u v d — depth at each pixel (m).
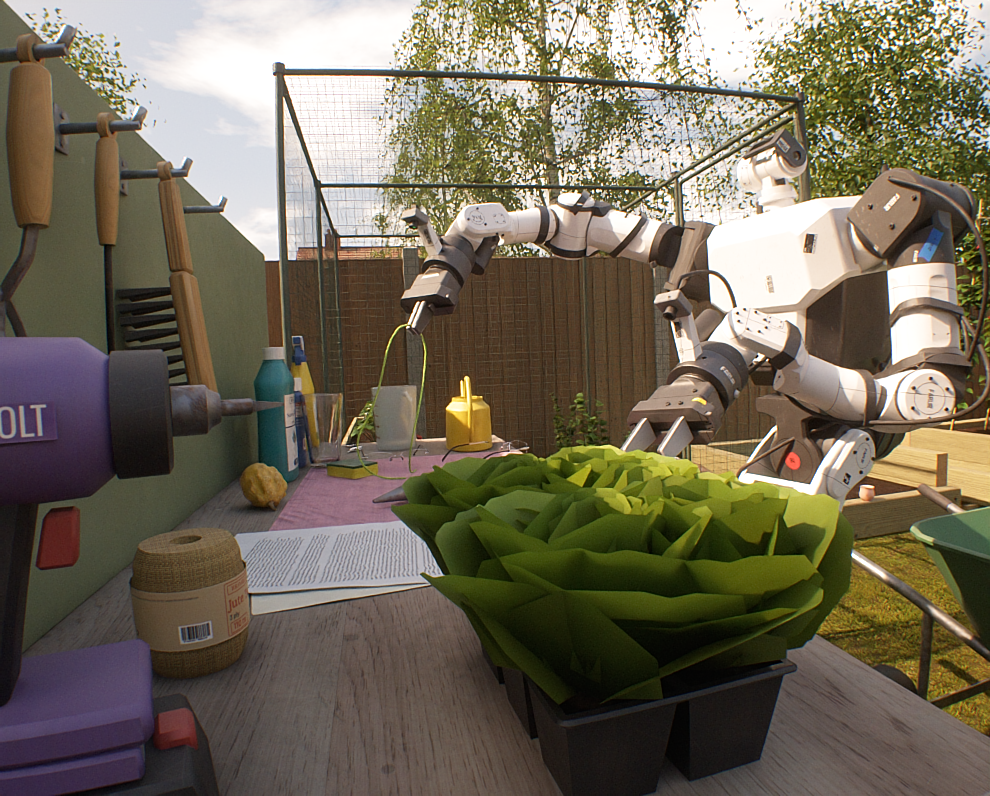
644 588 0.226
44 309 0.464
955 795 0.222
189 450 0.836
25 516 0.209
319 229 2.743
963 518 1.313
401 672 0.382
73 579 0.485
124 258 0.633
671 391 0.759
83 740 0.198
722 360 0.758
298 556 0.623
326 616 0.475
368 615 0.475
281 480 0.858
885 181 0.774
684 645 0.237
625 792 0.253
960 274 4.950
